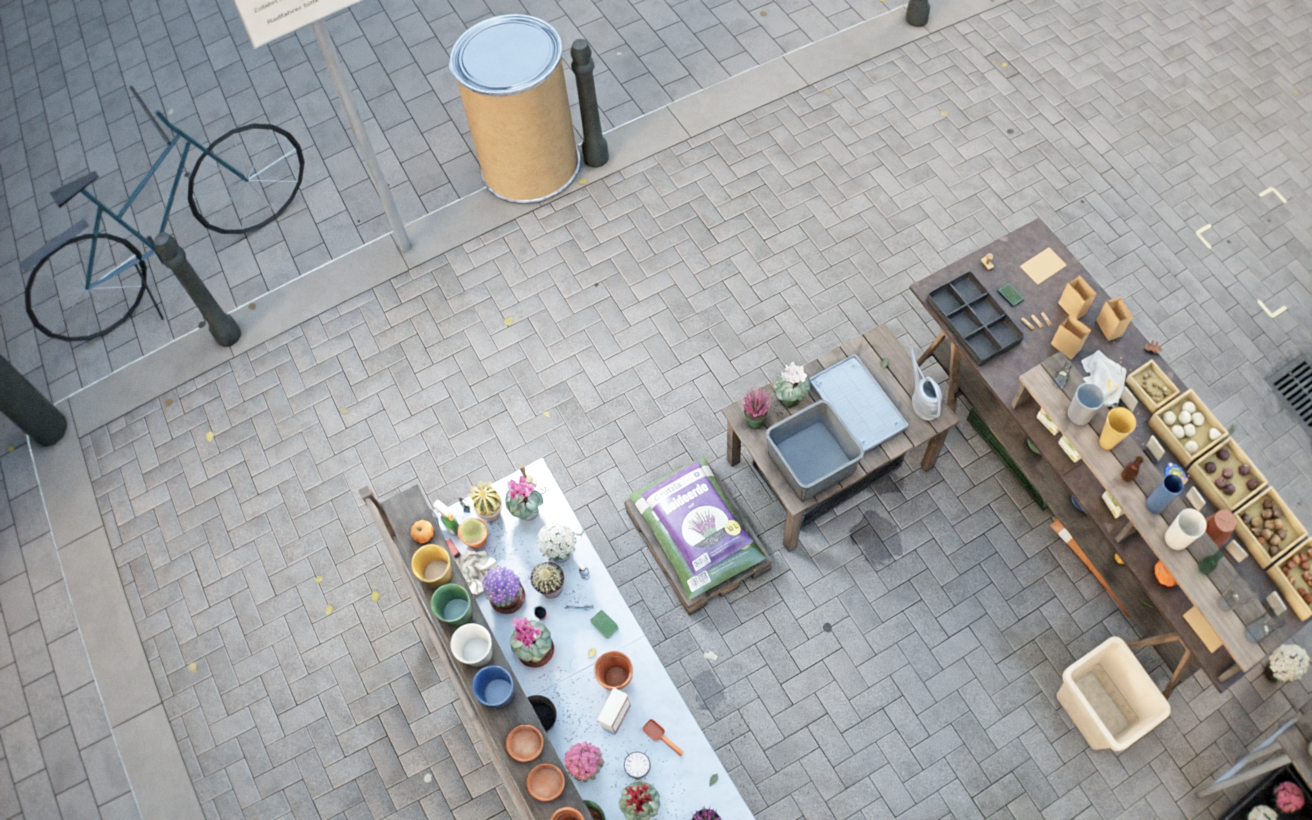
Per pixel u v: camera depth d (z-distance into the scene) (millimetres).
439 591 3704
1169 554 3988
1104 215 6002
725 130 6366
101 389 5657
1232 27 6761
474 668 3677
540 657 3890
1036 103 6425
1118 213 6008
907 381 4934
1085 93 6460
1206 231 5935
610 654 3929
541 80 5397
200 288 5346
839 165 6216
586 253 5968
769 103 6468
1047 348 4719
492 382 5599
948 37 6708
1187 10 6835
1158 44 6671
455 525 4208
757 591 5020
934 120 6367
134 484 5372
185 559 5164
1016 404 4549
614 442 5418
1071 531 4815
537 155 5833
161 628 4991
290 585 5092
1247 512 4269
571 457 5382
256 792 4606
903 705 4736
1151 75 6534
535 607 4129
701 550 4782
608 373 5603
